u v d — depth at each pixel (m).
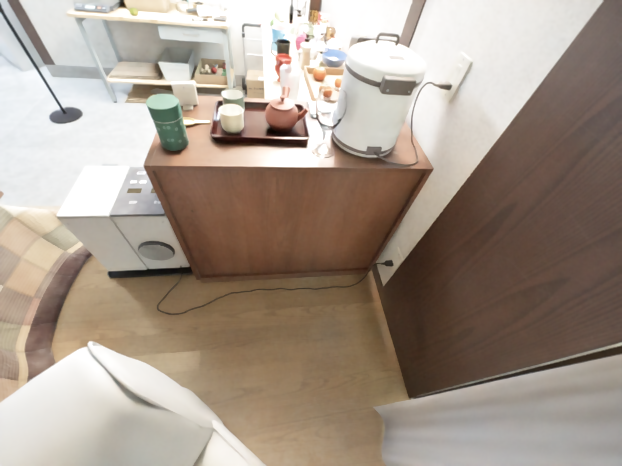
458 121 0.775
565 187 0.491
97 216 0.932
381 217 1.020
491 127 0.663
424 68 0.666
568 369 0.357
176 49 2.621
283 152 0.794
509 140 0.602
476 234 0.704
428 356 0.927
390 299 1.203
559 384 0.380
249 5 2.466
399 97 0.673
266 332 1.164
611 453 0.332
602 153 0.434
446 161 0.831
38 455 0.316
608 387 0.332
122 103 2.570
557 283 0.508
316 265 1.264
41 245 1.158
